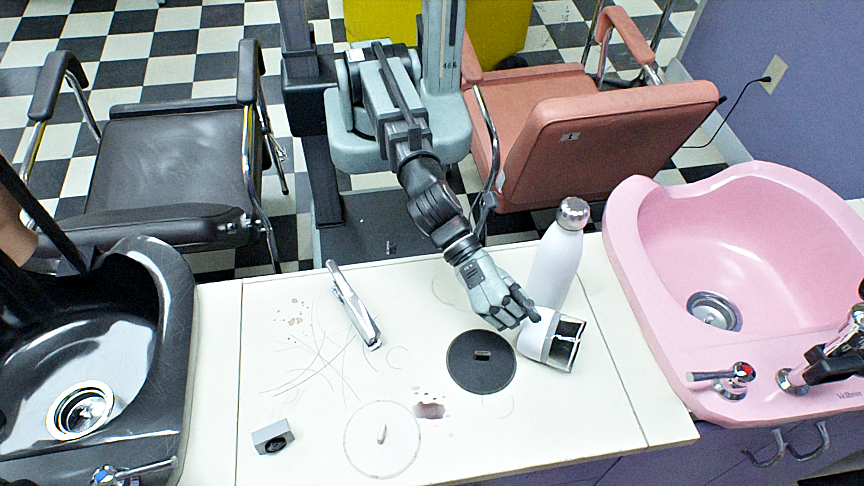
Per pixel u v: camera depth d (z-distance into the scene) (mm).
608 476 1067
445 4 1208
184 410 850
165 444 817
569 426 876
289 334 968
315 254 1822
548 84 2095
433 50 1298
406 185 939
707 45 2532
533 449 854
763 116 2252
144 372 1083
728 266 1254
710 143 2552
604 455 858
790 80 2100
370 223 1900
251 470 830
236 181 1796
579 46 3010
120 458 805
